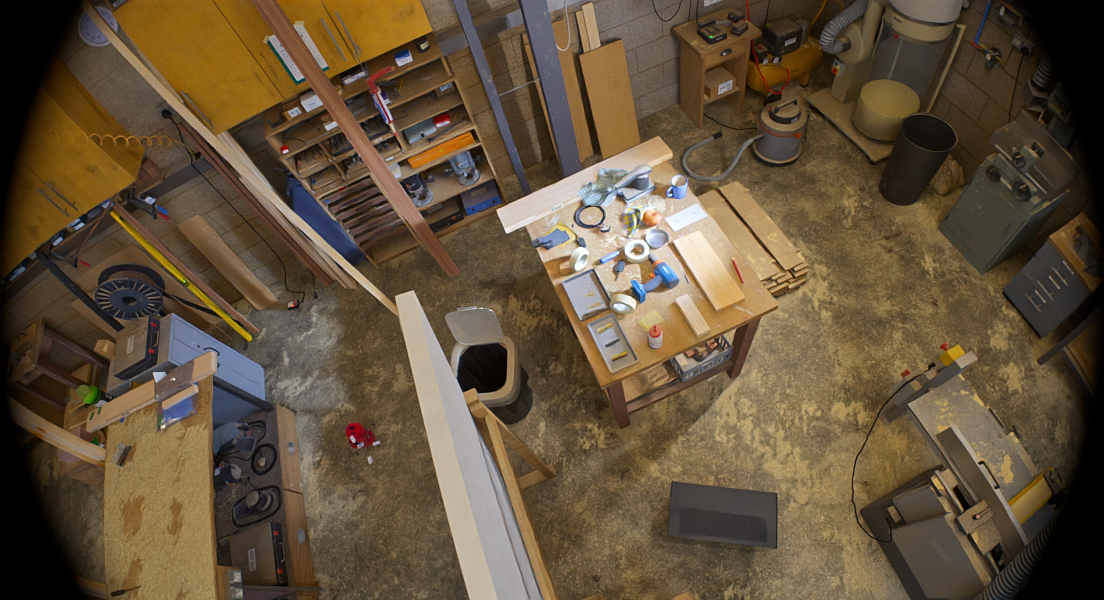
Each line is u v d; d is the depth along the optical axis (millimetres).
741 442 2635
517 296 3424
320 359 3500
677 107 4061
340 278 3676
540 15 2577
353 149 2936
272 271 3900
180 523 2105
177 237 3295
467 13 2433
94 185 2449
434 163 3250
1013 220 2397
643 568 2422
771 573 2283
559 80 2948
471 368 2759
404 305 1096
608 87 3528
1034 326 2482
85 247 3019
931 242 2974
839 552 2258
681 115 4003
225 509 2784
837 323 2852
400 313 1084
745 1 3496
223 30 2171
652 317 2157
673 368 2702
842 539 2283
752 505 2025
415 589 2581
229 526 2723
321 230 3235
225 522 2740
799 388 2712
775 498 2018
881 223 3122
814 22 3609
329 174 3084
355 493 2932
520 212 2579
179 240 3321
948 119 3048
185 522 2102
